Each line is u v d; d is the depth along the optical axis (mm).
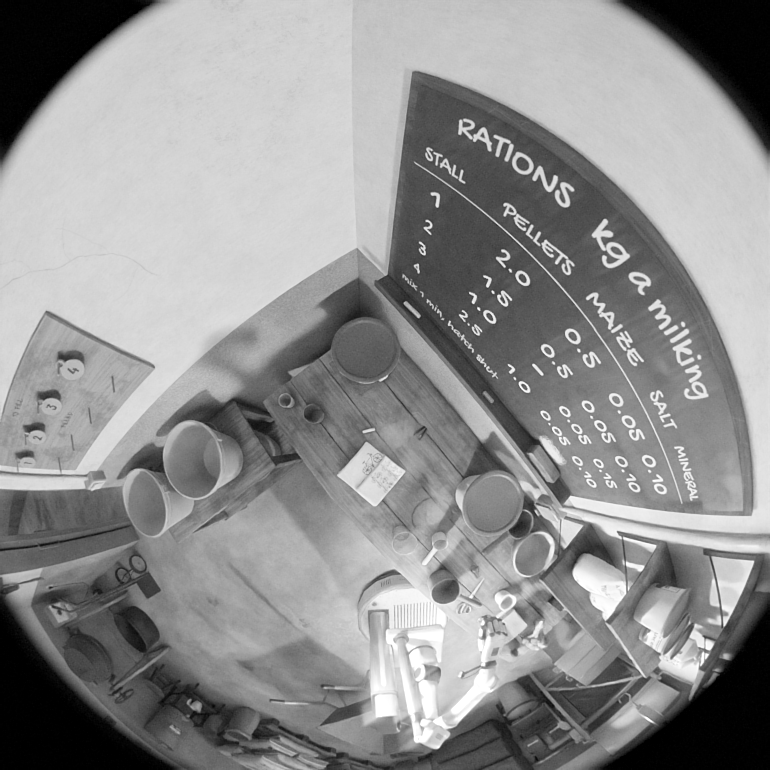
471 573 903
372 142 403
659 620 178
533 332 421
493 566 925
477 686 480
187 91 142
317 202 549
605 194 172
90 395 387
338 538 1656
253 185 394
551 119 160
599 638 477
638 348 248
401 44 171
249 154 327
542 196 241
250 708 976
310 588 1534
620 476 392
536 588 883
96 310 302
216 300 580
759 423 87
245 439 1009
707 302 134
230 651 1248
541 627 769
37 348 189
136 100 92
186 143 223
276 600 1476
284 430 1003
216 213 388
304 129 347
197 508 910
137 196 230
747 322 87
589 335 316
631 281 210
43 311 179
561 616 832
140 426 662
